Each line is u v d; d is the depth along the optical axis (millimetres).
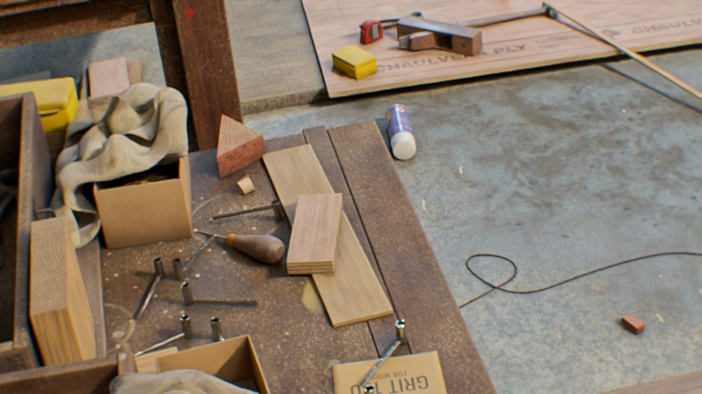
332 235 1468
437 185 3143
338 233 1493
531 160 3200
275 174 1635
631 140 3235
